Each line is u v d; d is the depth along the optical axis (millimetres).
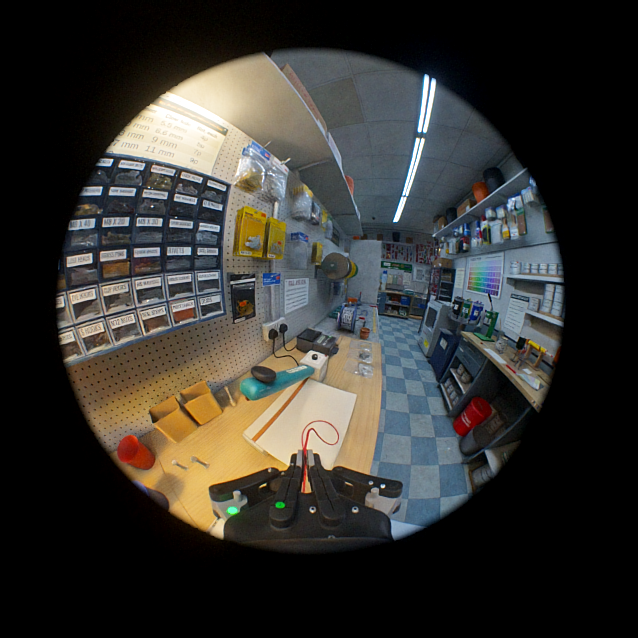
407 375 1425
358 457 187
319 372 444
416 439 531
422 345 1988
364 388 465
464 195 850
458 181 686
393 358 1877
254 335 571
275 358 667
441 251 2187
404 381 1327
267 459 179
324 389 401
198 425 209
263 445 186
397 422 785
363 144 855
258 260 533
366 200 2375
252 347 565
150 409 110
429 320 2048
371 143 803
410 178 1170
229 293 430
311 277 1031
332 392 386
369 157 1073
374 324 1314
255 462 162
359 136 735
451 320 1437
